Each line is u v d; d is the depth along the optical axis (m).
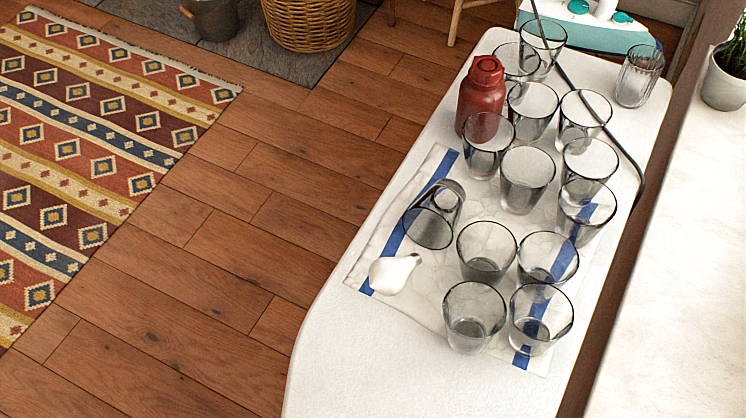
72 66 2.543
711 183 1.058
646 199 1.468
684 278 0.959
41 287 1.982
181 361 1.845
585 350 1.406
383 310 0.959
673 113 1.699
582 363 1.359
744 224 1.012
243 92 2.456
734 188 1.052
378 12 2.714
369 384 0.895
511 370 0.904
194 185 2.205
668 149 1.451
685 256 0.980
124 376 1.822
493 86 1.041
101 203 2.161
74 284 1.992
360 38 2.623
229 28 2.585
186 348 1.867
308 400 0.883
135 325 1.911
